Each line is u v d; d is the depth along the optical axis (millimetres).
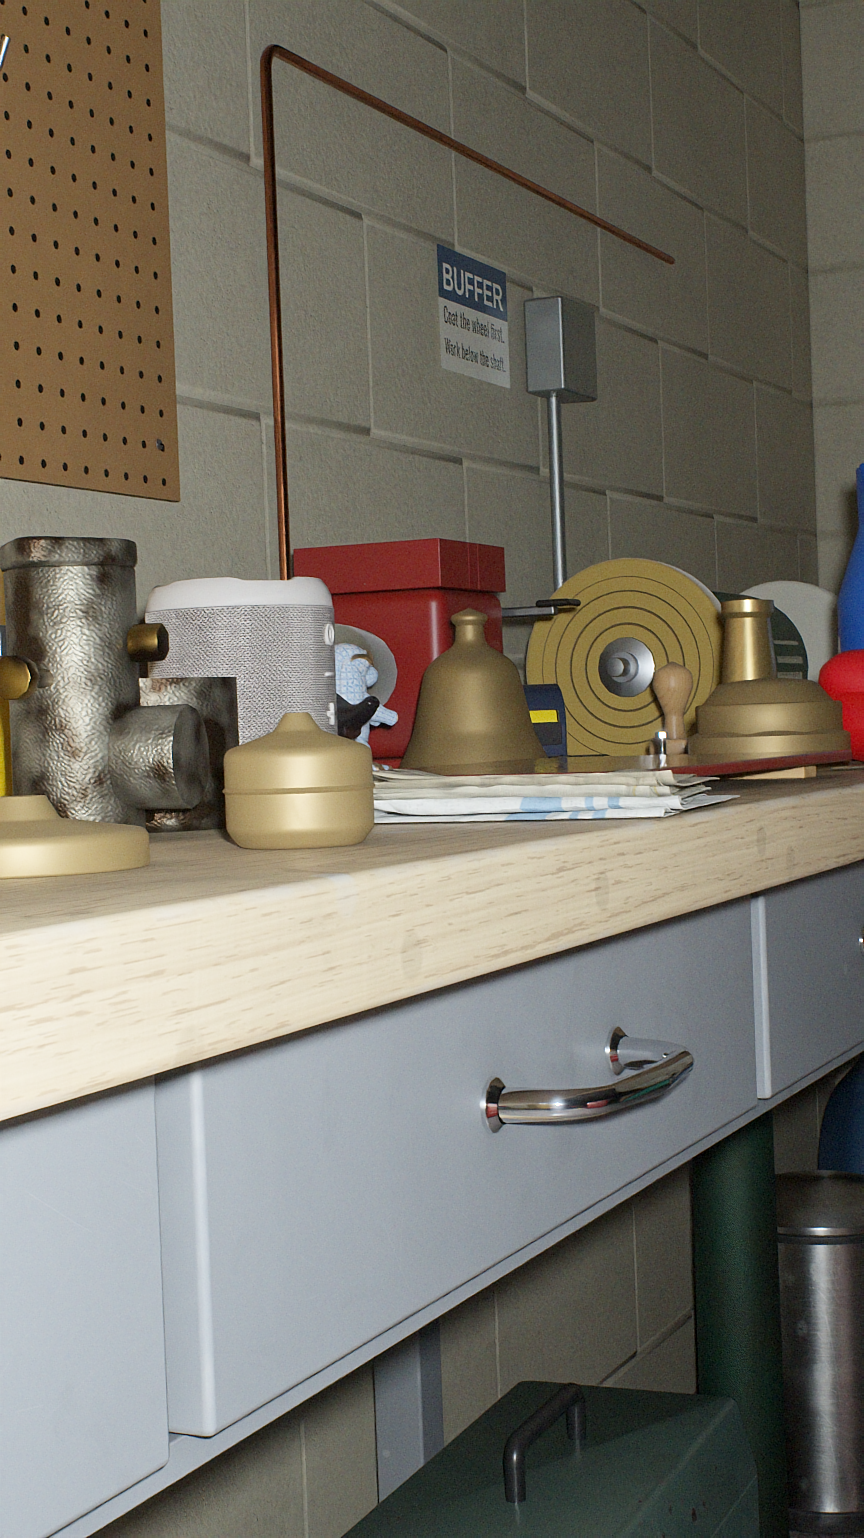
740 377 3034
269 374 1820
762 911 1117
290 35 1869
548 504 2376
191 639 962
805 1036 1180
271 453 1821
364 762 711
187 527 1696
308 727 715
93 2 1552
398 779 846
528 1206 828
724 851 875
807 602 2445
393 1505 1461
